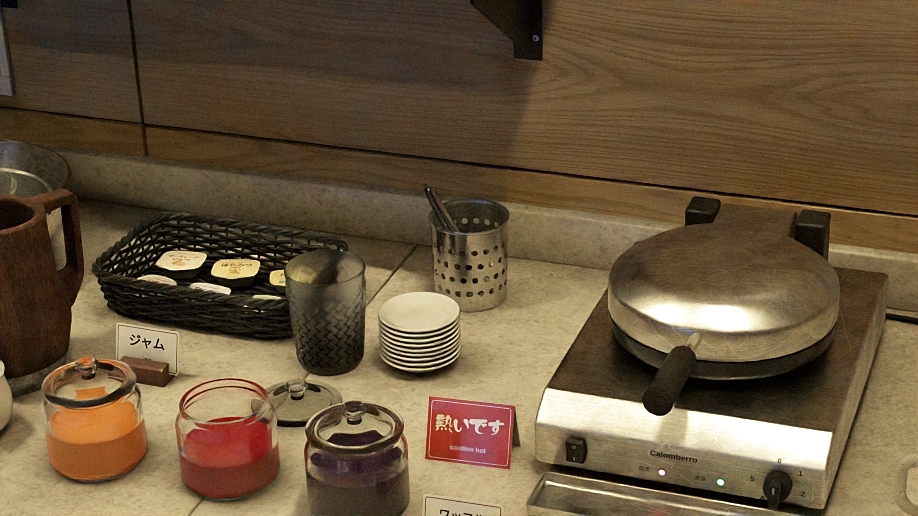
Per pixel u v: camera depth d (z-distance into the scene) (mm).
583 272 2037
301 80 2087
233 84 2121
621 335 1703
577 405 1658
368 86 2061
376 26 2025
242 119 2137
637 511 1625
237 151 2159
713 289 1660
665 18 1906
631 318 1678
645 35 1922
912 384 1806
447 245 1932
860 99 1872
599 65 1954
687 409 1633
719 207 1873
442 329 1819
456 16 1987
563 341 1901
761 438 1604
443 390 1821
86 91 2195
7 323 1788
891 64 1846
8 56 2209
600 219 2016
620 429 1637
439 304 1867
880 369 1833
